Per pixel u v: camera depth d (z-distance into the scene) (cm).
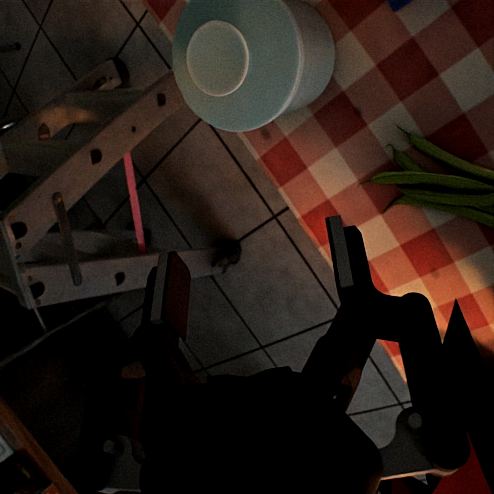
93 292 95.1
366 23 30.0
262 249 140.8
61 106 118.2
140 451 15.1
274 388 13.7
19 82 172.3
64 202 83.2
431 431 11.2
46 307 197.8
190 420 13.3
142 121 98.1
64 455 173.5
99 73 127.6
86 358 201.1
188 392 14.0
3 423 135.1
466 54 27.4
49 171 80.3
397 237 36.4
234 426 13.3
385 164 34.2
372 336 15.3
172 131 139.3
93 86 123.2
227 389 14.2
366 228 37.7
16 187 209.5
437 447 10.9
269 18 25.1
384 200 35.6
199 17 27.4
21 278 77.1
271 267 142.0
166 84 102.5
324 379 12.7
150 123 100.6
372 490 11.1
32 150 97.3
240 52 25.5
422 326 13.1
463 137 30.0
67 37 146.0
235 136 127.6
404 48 29.4
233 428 13.3
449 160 30.5
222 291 159.3
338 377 12.6
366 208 36.9
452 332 21.3
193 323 176.7
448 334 21.4
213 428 13.5
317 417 12.1
